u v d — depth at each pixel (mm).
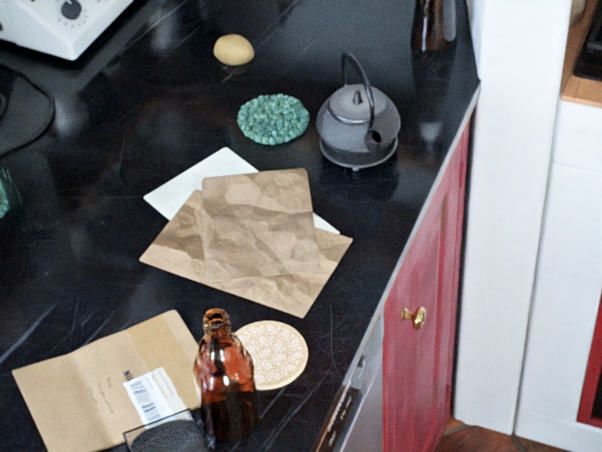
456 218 1901
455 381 2296
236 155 1641
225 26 1864
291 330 1406
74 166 1643
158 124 1700
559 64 1675
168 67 1795
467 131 1806
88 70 1799
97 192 1603
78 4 1791
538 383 2179
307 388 1350
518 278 2006
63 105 1741
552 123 1755
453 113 1686
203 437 1309
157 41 1844
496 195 1892
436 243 1793
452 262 1964
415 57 1784
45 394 1344
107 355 1390
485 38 1689
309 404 1334
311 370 1368
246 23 1867
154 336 1410
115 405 1338
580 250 1905
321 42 1822
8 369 1391
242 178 1604
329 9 1884
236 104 1724
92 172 1632
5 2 1772
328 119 1571
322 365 1373
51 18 1776
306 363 1376
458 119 1676
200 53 1817
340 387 1351
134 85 1768
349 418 1537
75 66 1808
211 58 1806
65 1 1782
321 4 1895
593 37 1755
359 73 1521
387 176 1598
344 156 1605
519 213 1900
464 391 2282
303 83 1751
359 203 1563
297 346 1388
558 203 1853
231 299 1453
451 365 2219
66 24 1784
